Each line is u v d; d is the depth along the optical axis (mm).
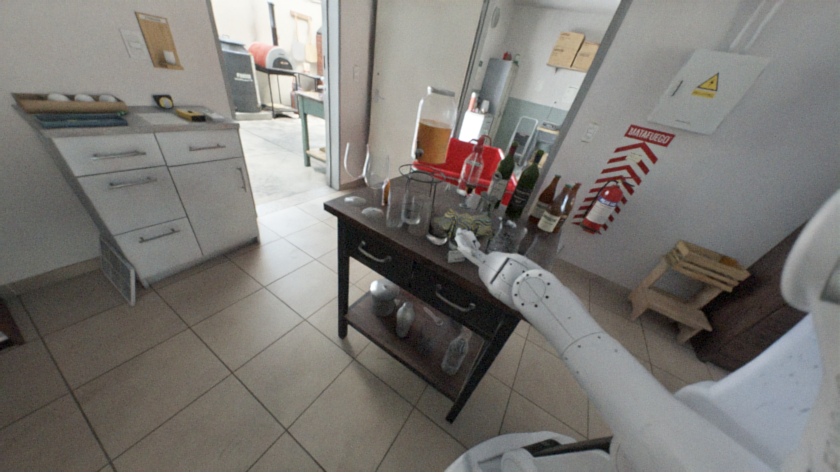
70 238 1365
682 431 248
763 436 277
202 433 996
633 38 1652
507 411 1284
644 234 2055
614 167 1976
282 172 3067
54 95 1088
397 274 939
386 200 980
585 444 543
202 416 1038
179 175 1339
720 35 1472
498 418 1248
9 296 1275
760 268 1720
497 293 482
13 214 1184
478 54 2250
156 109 1365
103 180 1121
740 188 1678
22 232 1227
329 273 1836
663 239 2004
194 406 1060
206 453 952
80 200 1320
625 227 2103
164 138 1227
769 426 277
